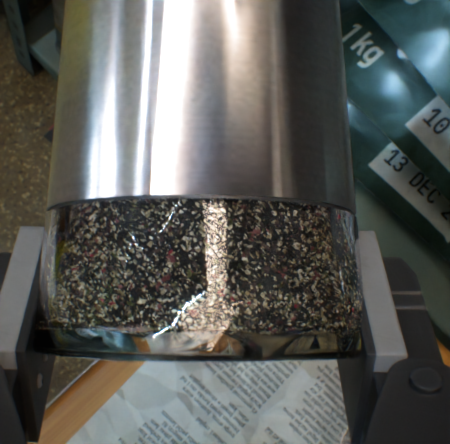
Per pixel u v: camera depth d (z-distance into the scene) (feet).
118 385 1.441
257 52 0.452
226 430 1.450
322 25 0.484
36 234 0.539
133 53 0.454
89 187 0.456
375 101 2.081
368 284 0.509
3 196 4.084
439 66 1.808
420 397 0.433
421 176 2.297
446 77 1.809
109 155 0.450
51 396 3.958
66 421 1.420
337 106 0.488
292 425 1.467
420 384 0.433
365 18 2.052
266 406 1.466
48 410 1.422
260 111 0.448
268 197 0.443
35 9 4.264
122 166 0.445
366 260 0.527
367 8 1.842
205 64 0.446
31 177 4.118
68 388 1.437
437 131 2.040
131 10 0.459
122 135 0.448
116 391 1.439
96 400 1.432
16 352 0.456
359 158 2.345
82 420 1.423
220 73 0.445
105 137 0.454
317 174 0.462
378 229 2.483
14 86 4.183
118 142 0.449
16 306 0.484
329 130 0.476
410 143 2.078
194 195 0.435
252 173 0.441
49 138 4.159
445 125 2.030
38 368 0.495
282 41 0.460
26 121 4.161
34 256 0.521
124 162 0.445
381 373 0.468
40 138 4.157
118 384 1.441
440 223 2.328
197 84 0.445
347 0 2.594
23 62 4.126
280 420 1.465
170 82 0.446
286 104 0.455
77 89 0.476
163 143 0.441
